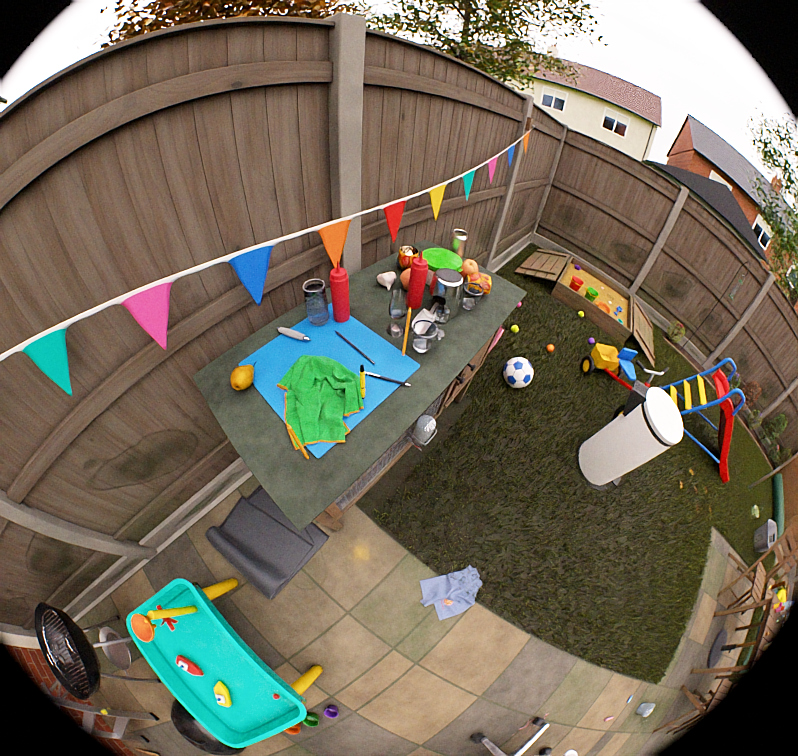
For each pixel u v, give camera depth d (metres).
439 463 1.479
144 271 0.502
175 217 0.495
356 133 0.678
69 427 0.425
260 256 0.677
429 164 1.083
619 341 2.227
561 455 1.488
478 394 1.747
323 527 1.223
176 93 0.271
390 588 1.043
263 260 0.692
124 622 0.565
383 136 0.805
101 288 0.415
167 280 0.496
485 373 1.896
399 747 0.376
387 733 0.455
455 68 0.733
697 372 2.030
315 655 0.775
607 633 0.696
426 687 0.671
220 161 0.492
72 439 0.442
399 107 0.749
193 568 0.959
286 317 0.858
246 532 1.147
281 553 1.107
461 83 0.822
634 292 2.641
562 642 0.745
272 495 0.519
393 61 0.572
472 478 1.424
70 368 0.404
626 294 2.590
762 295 0.952
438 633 0.883
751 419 1.378
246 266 0.660
